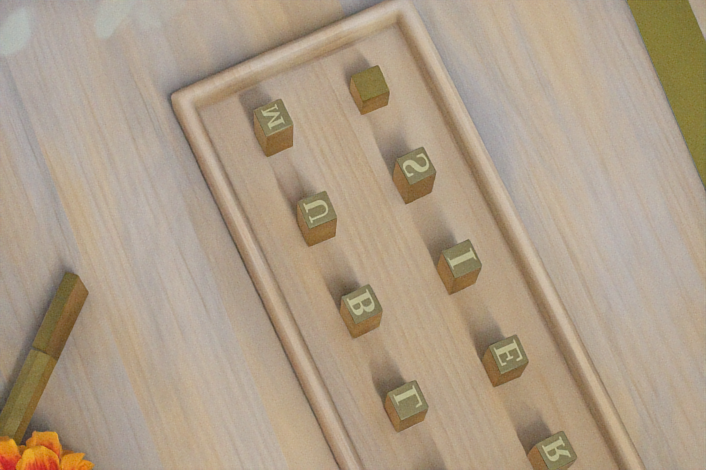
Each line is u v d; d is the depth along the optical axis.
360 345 0.541
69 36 0.564
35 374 0.528
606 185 0.557
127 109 0.559
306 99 0.557
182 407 0.540
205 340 0.544
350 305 0.524
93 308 0.546
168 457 0.536
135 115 0.559
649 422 0.542
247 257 0.539
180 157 0.556
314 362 0.533
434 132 0.556
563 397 0.539
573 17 0.569
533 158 0.559
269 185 0.551
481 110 0.562
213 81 0.549
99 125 0.558
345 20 0.555
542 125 0.561
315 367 0.532
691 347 0.547
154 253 0.550
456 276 0.527
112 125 0.558
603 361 0.546
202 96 0.549
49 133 0.557
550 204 0.556
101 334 0.544
